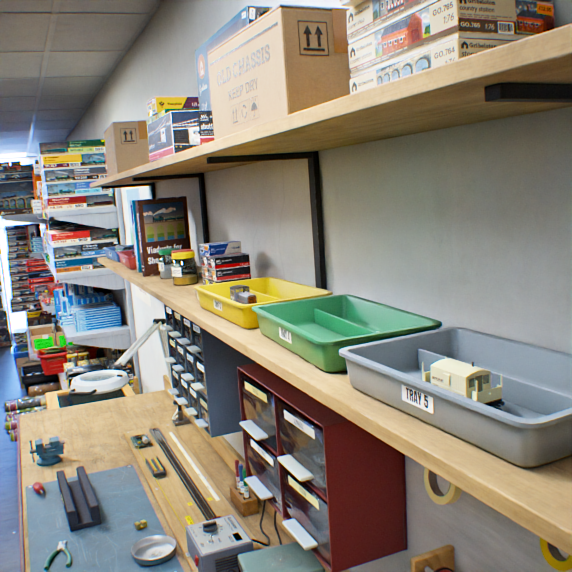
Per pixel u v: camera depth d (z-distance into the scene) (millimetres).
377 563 1202
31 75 3219
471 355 776
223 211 1825
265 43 845
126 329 3600
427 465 553
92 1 2111
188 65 1980
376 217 1058
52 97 3942
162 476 1962
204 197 1965
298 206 1342
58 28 2401
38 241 5249
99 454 2211
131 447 2212
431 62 602
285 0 1275
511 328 790
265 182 1498
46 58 2865
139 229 1928
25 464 2156
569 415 488
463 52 565
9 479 4044
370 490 1042
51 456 2154
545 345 739
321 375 798
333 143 1023
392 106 569
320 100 832
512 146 749
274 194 1456
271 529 1640
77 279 3468
